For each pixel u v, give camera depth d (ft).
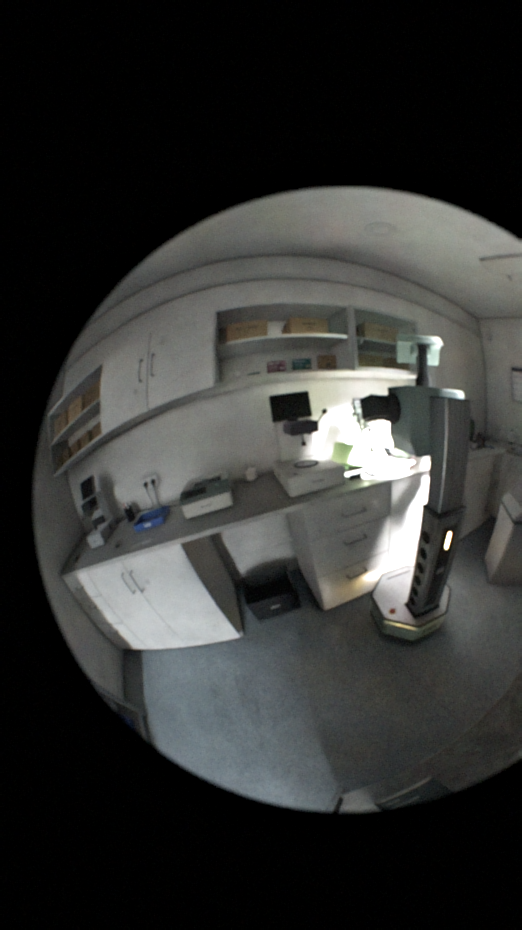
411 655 3.340
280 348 3.625
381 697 2.557
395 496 4.037
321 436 5.029
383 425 5.710
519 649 2.540
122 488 2.892
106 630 1.547
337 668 3.245
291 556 5.847
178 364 2.146
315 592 4.718
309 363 3.554
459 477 2.400
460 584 4.861
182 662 2.692
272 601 4.233
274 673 3.060
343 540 3.826
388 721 2.035
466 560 5.639
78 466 1.711
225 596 3.860
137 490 3.171
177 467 3.619
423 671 2.933
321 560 3.761
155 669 2.105
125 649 2.034
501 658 2.570
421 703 2.271
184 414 3.311
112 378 1.352
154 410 2.421
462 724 1.525
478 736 0.917
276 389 4.113
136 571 2.075
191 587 2.709
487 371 6.947
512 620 3.330
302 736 1.756
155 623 2.430
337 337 3.383
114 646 1.631
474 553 5.844
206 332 2.138
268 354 3.644
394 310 4.378
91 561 1.464
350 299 3.777
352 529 3.830
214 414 3.671
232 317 2.519
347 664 3.323
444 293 4.367
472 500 5.697
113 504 2.796
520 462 5.705
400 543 4.639
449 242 1.280
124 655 1.824
